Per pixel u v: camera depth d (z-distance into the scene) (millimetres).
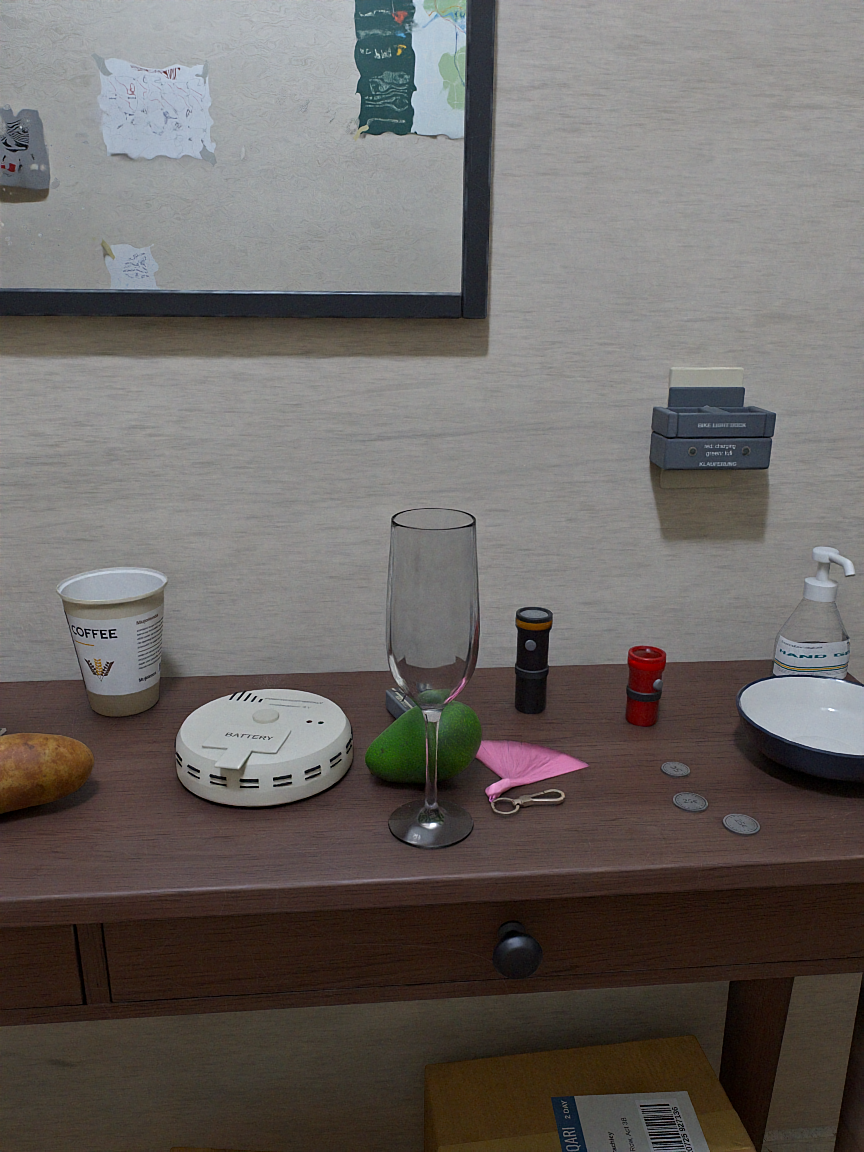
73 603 736
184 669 904
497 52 760
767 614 945
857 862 603
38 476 832
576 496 886
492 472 871
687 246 823
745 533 915
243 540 869
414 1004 1059
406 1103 1104
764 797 668
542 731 761
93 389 813
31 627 876
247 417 833
